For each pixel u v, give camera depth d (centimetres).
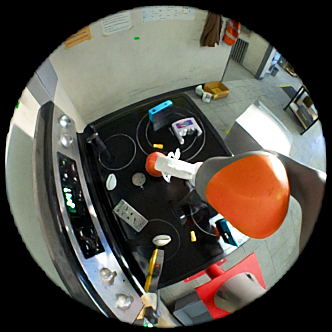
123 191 51.8
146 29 93.1
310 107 212.0
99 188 52.0
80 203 34.6
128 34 91.7
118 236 45.9
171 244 45.4
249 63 243.6
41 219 21.7
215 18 82.1
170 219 48.6
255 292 29.0
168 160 32.3
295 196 17.9
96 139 48.9
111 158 56.3
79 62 94.2
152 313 55.6
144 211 49.4
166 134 60.2
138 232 46.7
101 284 22.3
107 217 48.1
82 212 33.4
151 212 49.4
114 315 16.6
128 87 159.6
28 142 43.8
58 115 39.3
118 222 47.8
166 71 160.5
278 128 88.4
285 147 82.3
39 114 32.8
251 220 15.5
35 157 27.0
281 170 15.8
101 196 50.9
